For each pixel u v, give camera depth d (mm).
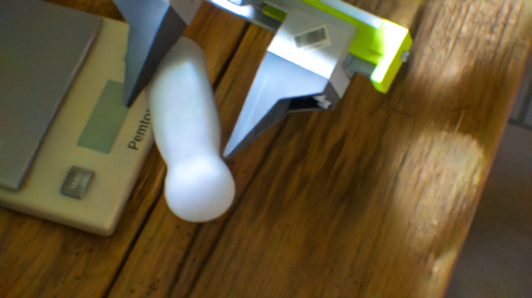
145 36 748
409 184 882
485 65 941
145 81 761
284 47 722
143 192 870
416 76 933
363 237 858
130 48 751
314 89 716
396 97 922
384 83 725
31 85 885
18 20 916
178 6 757
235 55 938
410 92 925
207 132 731
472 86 930
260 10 747
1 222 853
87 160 861
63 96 883
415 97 923
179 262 842
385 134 904
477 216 1914
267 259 846
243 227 858
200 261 843
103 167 858
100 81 897
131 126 877
